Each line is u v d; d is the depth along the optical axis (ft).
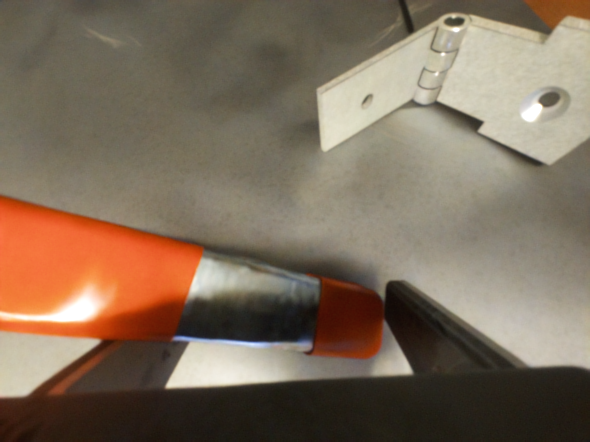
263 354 0.360
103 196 0.471
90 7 0.683
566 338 0.342
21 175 0.501
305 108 0.511
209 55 0.585
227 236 0.427
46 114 0.555
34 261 0.166
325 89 0.349
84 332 0.172
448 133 0.468
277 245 0.415
